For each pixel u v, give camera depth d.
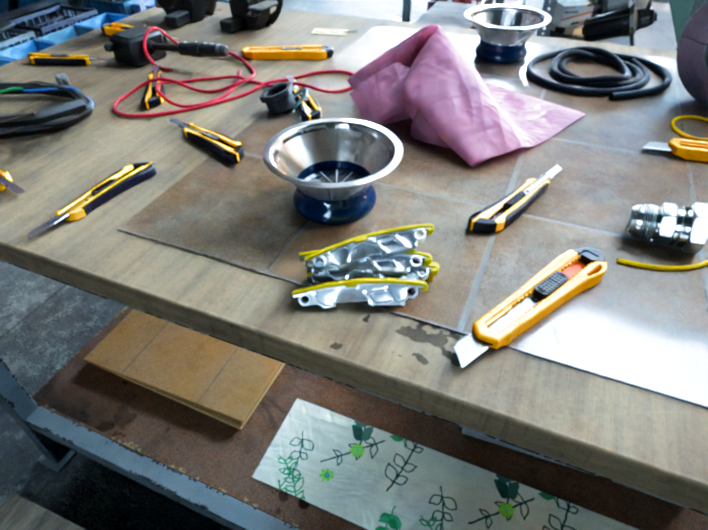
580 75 0.796
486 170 0.583
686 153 0.588
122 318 1.246
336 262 0.418
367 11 3.937
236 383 1.066
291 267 0.461
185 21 1.035
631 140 0.632
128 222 0.518
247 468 0.948
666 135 0.640
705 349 0.381
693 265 0.447
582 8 1.761
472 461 0.951
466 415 0.359
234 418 1.003
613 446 0.325
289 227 0.507
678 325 0.400
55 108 0.667
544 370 0.371
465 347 0.377
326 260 0.416
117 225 0.517
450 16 2.288
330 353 0.387
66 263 0.473
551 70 0.796
